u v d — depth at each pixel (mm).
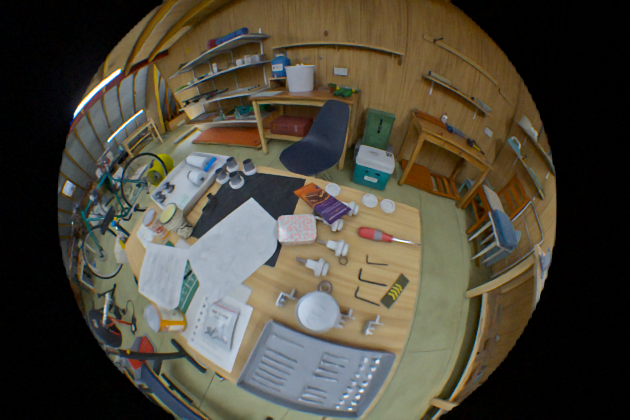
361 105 1530
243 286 335
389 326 258
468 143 902
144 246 379
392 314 276
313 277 352
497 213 626
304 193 480
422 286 891
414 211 455
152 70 1389
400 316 269
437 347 524
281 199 501
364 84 1307
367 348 232
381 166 1278
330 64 1245
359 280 340
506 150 635
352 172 1677
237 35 784
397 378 453
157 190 535
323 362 213
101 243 971
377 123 1389
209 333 236
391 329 252
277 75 1332
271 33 1016
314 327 202
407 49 743
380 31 700
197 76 1681
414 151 1179
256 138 2093
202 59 1195
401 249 379
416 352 563
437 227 1196
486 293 504
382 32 701
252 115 1852
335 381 178
